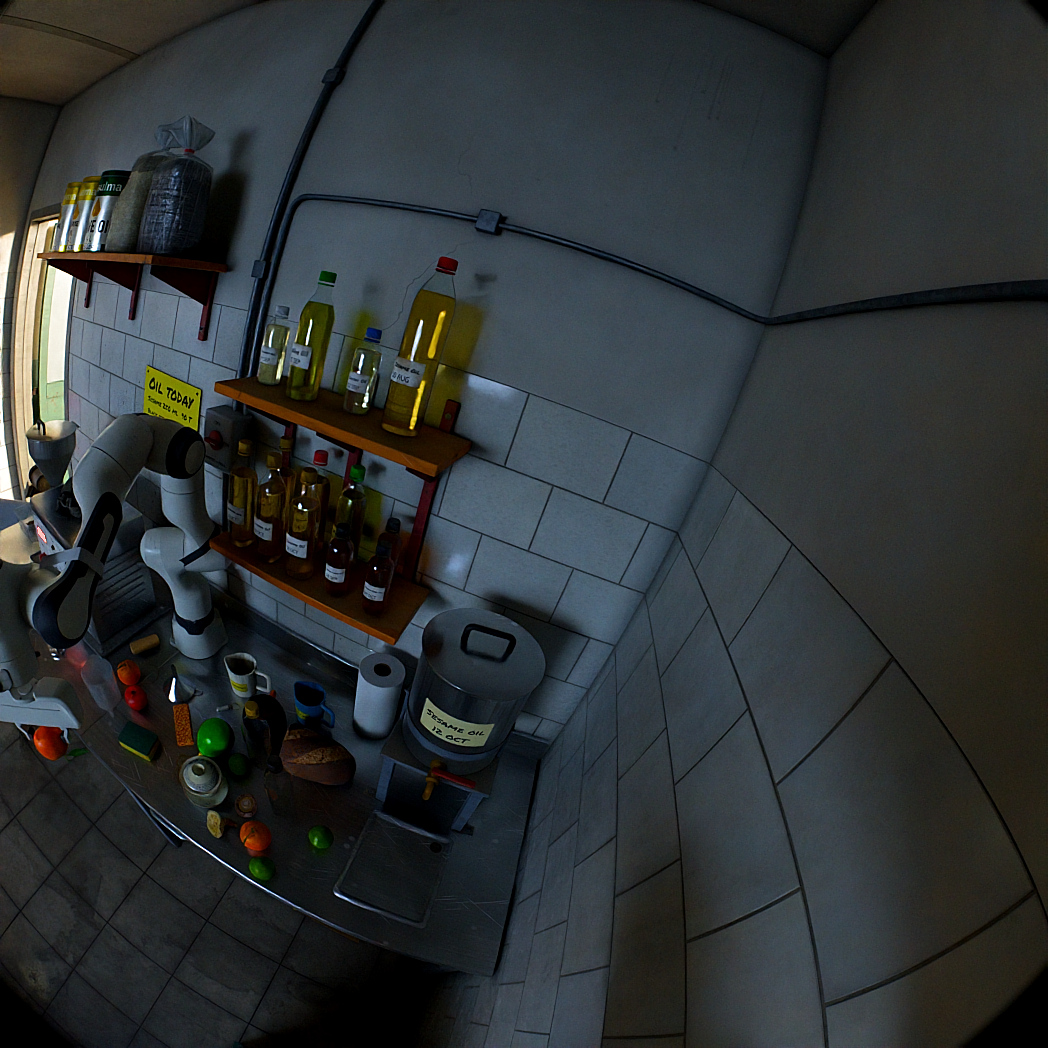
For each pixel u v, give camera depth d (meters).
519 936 0.495
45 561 0.348
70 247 0.589
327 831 0.613
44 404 1.378
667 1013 0.148
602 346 0.695
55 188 0.725
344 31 0.515
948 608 0.164
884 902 0.092
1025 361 0.122
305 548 0.730
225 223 0.717
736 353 0.654
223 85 0.577
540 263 0.665
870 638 0.229
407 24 0.504
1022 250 0.107
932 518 0.201
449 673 0.607
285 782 0.715
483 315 0.711
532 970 0.374
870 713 0.196
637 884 0.335
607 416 0.732
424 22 0.500
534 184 0.618
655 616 0.715
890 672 0.195
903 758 0.149
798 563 0.363
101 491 0.435
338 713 0.958
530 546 0.838
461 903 0.592
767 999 0.098
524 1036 0.243
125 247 0.575
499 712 0.621
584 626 0.875
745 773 0.294
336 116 0.606
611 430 0.739
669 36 0.450
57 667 0.586
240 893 0.810
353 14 0.493
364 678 0.853
